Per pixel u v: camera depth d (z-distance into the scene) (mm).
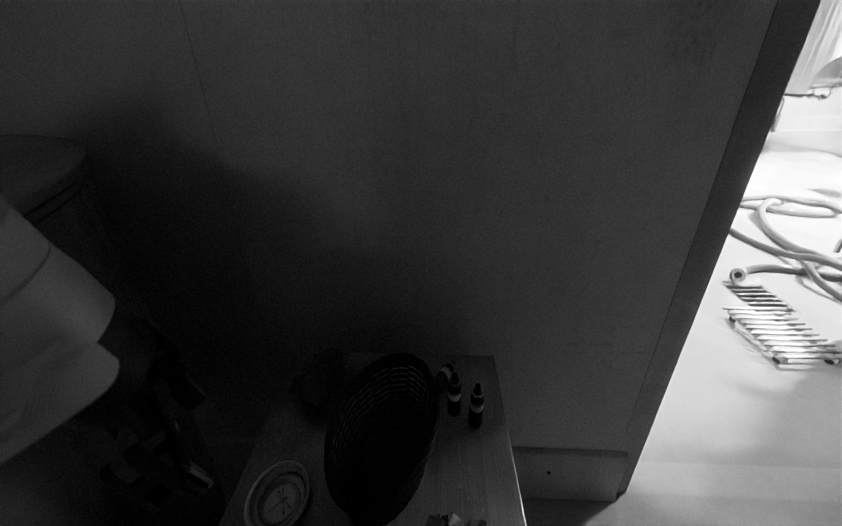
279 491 501
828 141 4522
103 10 617
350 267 813
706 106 624
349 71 635
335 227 771
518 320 848
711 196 689
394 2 586
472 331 871
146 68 654
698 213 708
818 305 1824
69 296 216
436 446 559
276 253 809
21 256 196
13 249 193
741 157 654
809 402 1349
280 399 646
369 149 693
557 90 628
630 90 620
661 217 716
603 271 777
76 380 190
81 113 697
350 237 779
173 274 852
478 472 523
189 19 615
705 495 1088
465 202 728
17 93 688
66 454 367
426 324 870
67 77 669
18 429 184
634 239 740
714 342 1630
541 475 1068
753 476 1130
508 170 694
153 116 691
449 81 632
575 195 708
